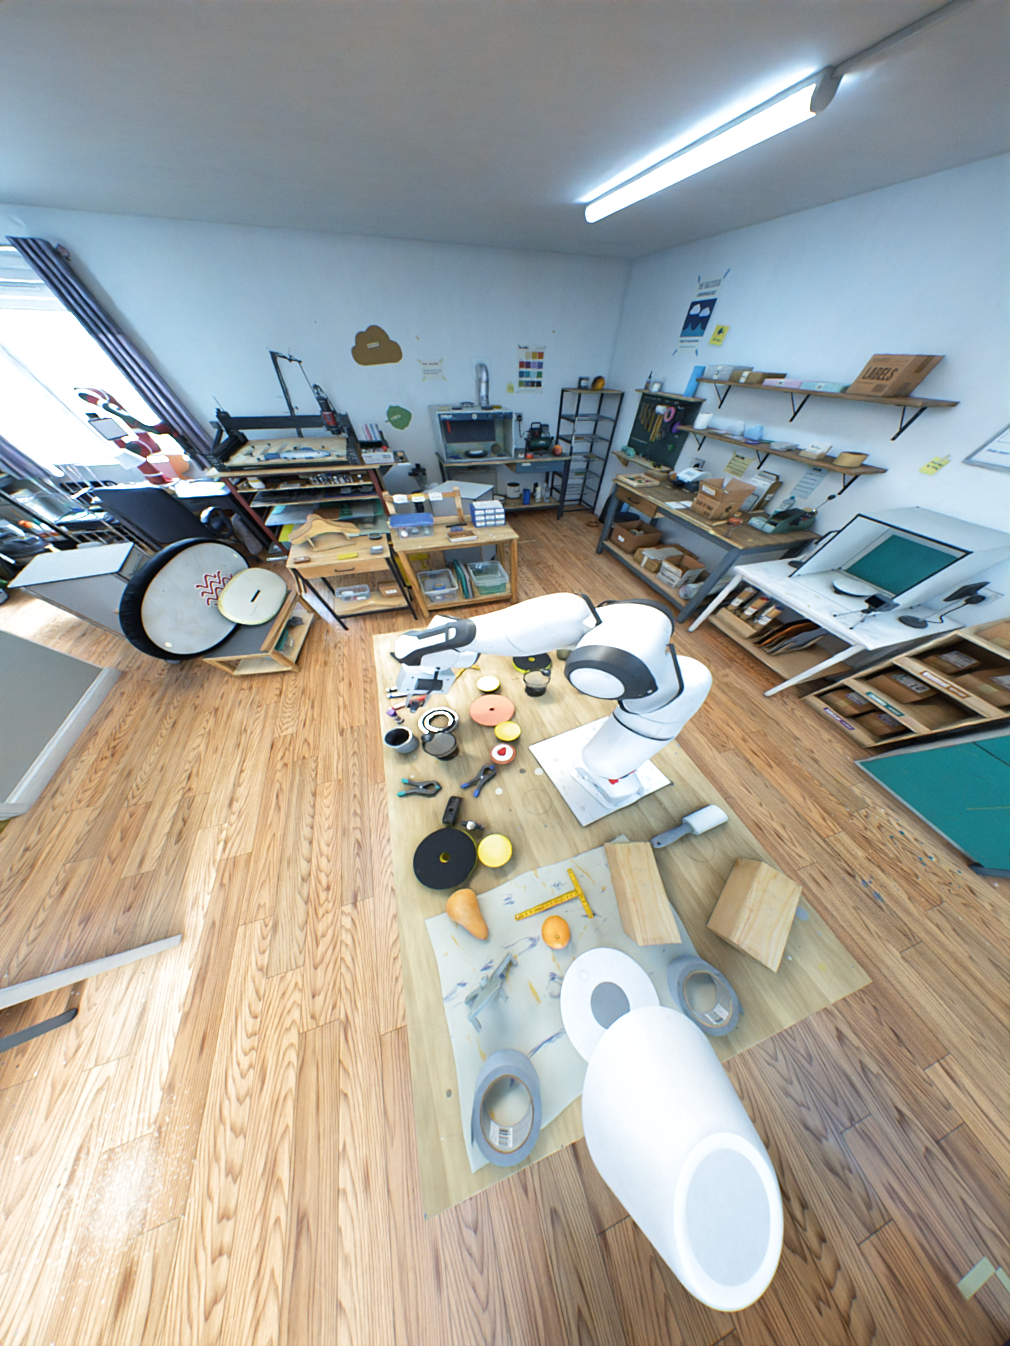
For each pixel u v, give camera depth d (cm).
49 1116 91.9
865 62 76.3
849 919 126.8
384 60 81.1
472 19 70.3
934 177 126.4
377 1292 75.6
